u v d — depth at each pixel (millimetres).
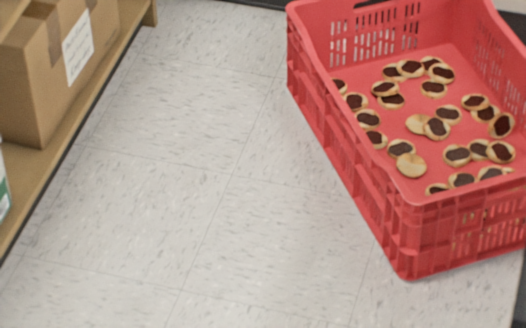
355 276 2277
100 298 2245
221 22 2813
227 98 2629
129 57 2727
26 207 2289
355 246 2329
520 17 2672
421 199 2122
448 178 2426
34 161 2369
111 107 2611
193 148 2521
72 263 2305
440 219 2163
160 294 2251
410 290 2253
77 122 2457
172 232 2358
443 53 2706
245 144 2528
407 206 2145
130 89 2652
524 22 2678
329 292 2251
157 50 2744
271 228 2363
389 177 2180
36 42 2249
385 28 2634
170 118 2586
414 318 2207
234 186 2444
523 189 2411
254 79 2672
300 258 2309
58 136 2418
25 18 2270
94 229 2365
